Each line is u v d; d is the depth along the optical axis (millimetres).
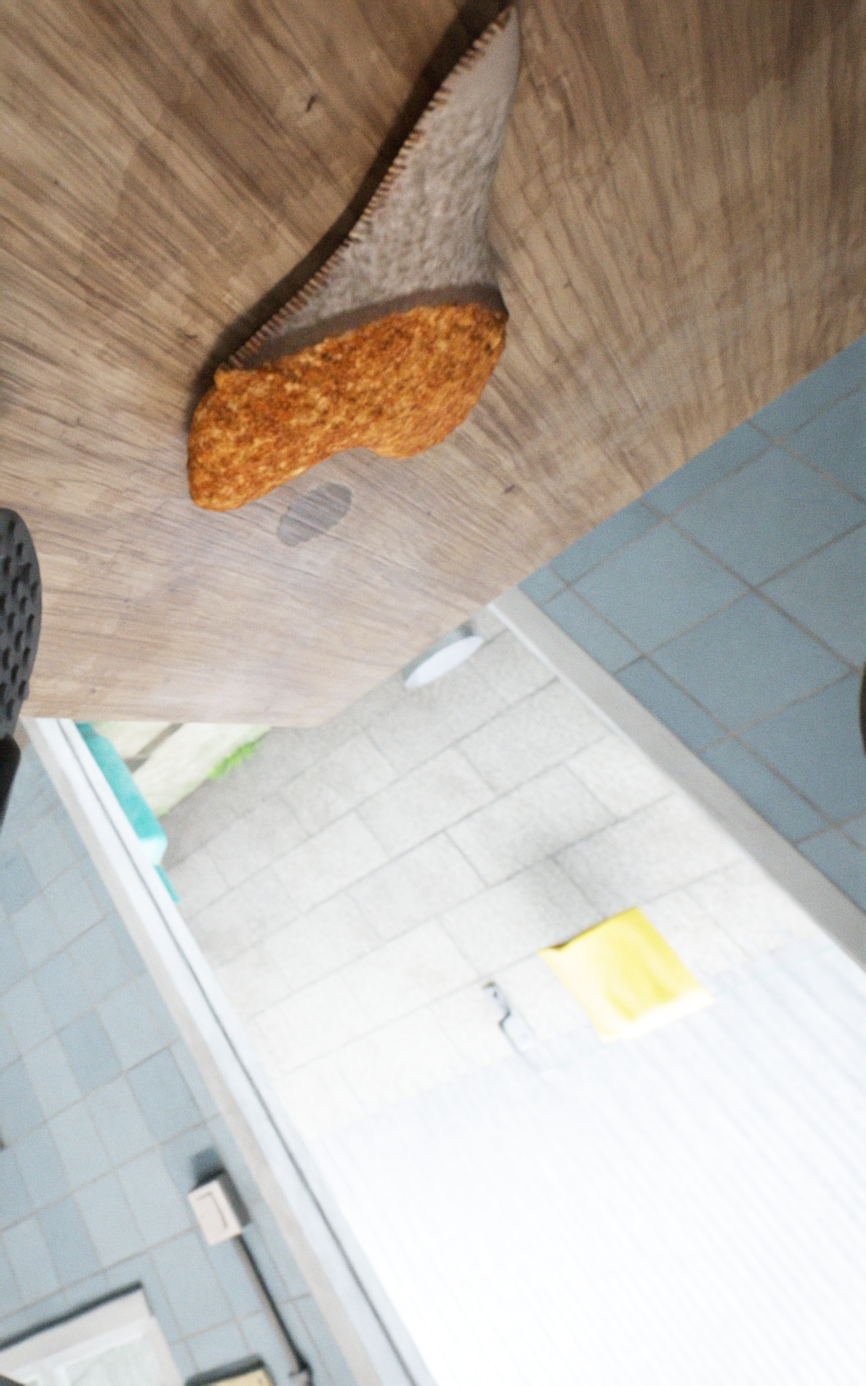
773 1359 2370
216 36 86
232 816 3544
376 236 111
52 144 87
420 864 3021
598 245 145
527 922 2793
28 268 97
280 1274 1610
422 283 116
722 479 1255
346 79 97
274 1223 1623
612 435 214
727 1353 2442
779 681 1196
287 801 3379
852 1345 2286
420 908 3012
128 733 2748
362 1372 1500
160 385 123
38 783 2132
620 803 2652
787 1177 2379
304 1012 3274
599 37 110
